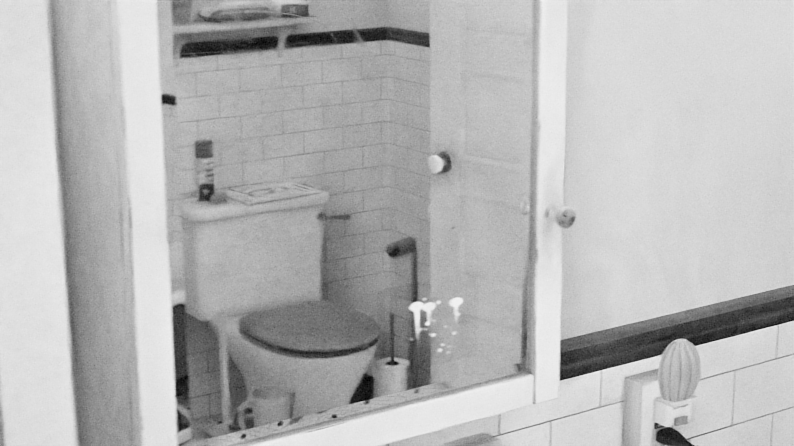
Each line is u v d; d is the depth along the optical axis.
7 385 0.954
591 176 1.663
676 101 1.713
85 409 1.331
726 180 1.788
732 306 1.814
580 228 1.669
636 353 1.739
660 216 1.737
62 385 0.975
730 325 1.810
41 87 0.925
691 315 1.778
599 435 1.738
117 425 1.267
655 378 1.735
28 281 0.947
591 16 1.614
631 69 1.663
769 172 1.828
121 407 1.252
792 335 1.899
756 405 1.887
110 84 1.169
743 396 1.869
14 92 0.916
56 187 0.945
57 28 1.252
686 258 1.777
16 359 0.953
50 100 0.930
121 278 1.209
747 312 1.820
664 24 1.678
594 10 1.615
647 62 1.675
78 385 1.338
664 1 1.670
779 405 1.913
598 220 1.683
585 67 1.624
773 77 1.797
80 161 1.251
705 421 1.839
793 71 1.815
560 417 1.696
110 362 1.259
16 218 0.934
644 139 1.697
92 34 1.186
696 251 1.784
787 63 1.806
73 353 1.349
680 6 1.686
